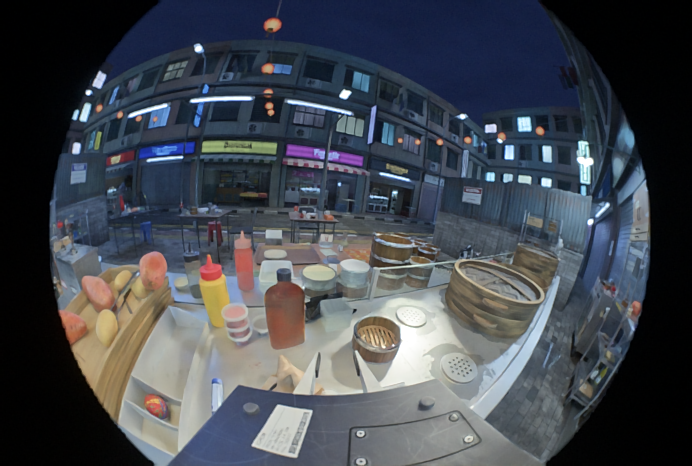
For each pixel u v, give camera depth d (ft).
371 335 1.411
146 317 0.660
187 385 0.521
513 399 1.888
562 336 3.156
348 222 24.464
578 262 4.250
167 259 6.425
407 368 1.134
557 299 5.299
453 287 2.051
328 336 1.443
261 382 0.851
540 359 2.719
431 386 0.179
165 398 0.334
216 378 0.693
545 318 1.333
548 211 6.566
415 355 1.272
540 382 1.888
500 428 1.279
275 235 4.237
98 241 3.738
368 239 16.632
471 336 1.455
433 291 2.452
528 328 1.377
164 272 0.912
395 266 2.306
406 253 2.295
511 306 1.291
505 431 1.124
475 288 1.647
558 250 5.331
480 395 0.751
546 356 2.698
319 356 0.428
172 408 0.328
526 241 7.356
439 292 2.428
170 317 0.919
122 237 6.458
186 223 13.368
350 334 1.503
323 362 1.149
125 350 0.308
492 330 1.412
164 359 0.621
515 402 1.765
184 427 0.255
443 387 0.169
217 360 0.886
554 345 2.961
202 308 1.345
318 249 4.524
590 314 1.878
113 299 0.469
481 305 1.547
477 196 11.833
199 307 1.329
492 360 1.072
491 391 0.681
